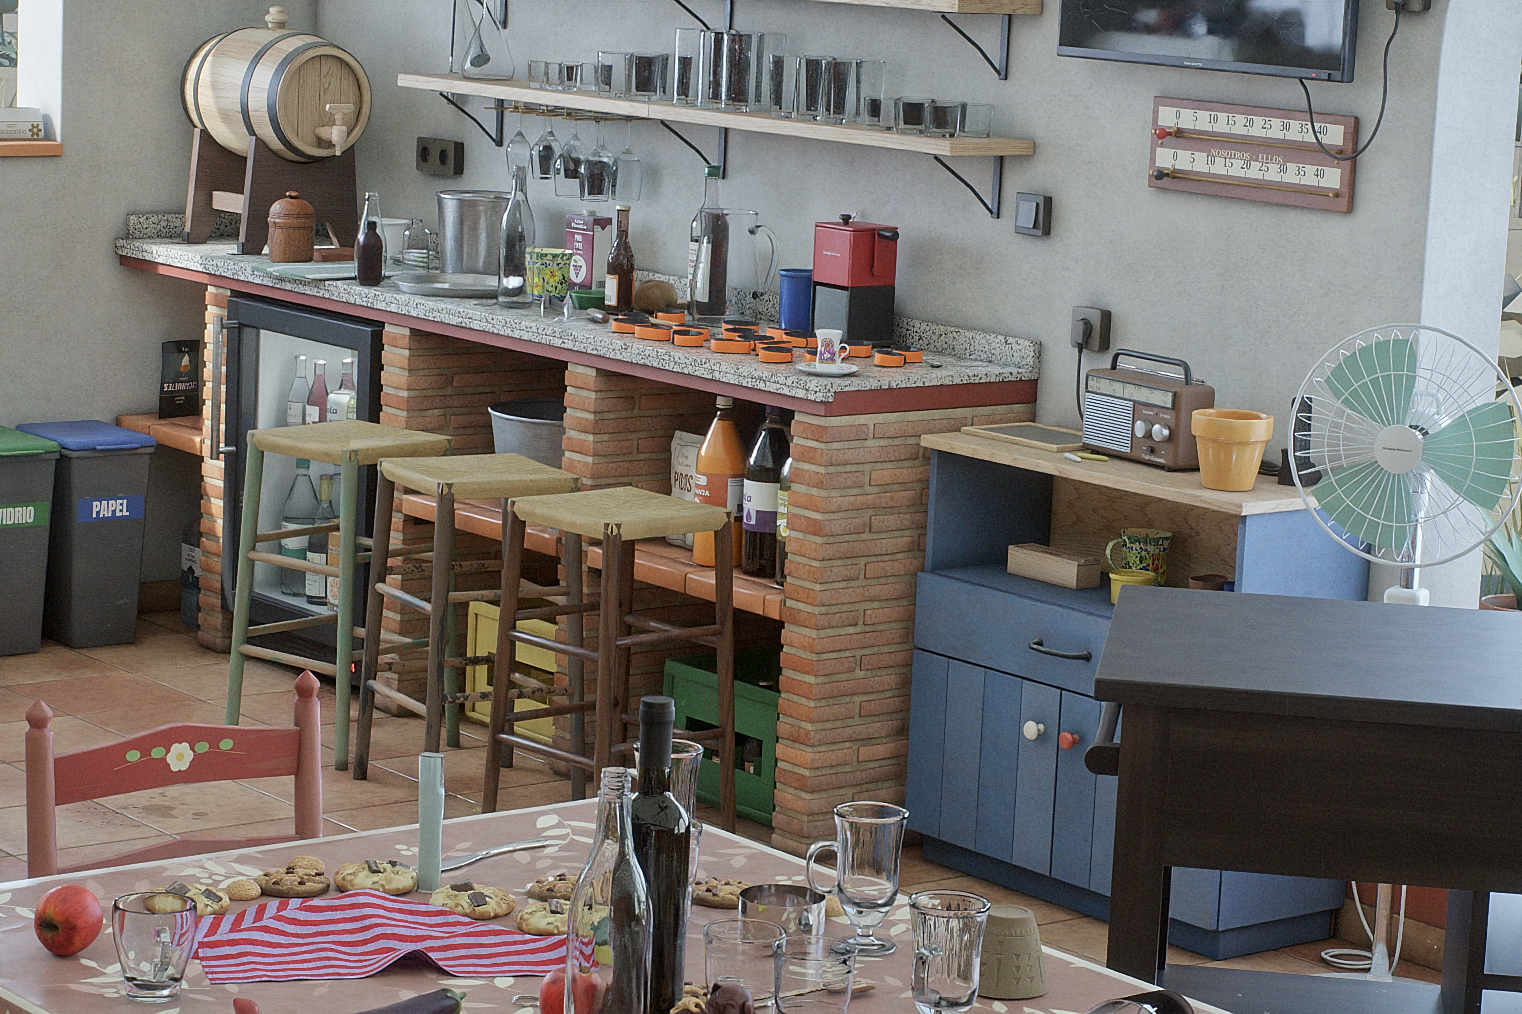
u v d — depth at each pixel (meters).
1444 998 4.958
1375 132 6.551
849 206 7.733
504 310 7.892
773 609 7.149
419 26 8.914
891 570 7.158
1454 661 4.669
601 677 6.944
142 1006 3.566
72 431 8.788
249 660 8.724
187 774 4.262
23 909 3.869
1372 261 6.634
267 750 4.324
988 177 7.398
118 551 8.775
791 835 7.167
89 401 9.031
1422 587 6.673
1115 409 6.855
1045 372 7.308
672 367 7.329
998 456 6.912
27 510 8.603
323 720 8.148
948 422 7.191
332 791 7.528
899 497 7.142
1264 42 6.678
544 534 7.723
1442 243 6.564
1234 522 6.908
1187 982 5.035
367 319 8.299
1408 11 6.532
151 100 9.009
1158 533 7.019
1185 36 6.828
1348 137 6.632
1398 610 4.993
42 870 4.145
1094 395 6.901
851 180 7.722
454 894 3.936
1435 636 4.825
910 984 3.759
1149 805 4.505
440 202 8.420
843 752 7.154
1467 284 6.622
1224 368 6.932
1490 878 4.462
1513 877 4.458
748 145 7.977
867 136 7.336
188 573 9.057
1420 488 6.175
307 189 8.833
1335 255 6.701
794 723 7.137
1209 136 6.877
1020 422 7.310
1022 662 6.901
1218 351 6.942
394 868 4.018
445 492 7.279
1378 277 6.626
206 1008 3.573
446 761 7.826
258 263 8.586
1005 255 7.375
